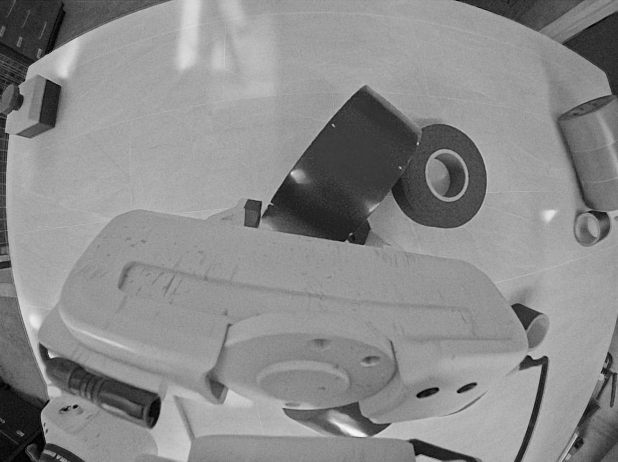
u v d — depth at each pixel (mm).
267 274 95
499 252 272
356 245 124
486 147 263
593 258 285
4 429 626
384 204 262
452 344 66
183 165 252
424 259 122
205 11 239
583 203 277
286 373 70
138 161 249
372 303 94
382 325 86
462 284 110
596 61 475
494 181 266
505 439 301
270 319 66
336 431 146
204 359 62
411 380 65
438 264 121
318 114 254
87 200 248
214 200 255
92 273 74
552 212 274
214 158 253
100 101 241
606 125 170
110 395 53
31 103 185
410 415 83
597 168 206
